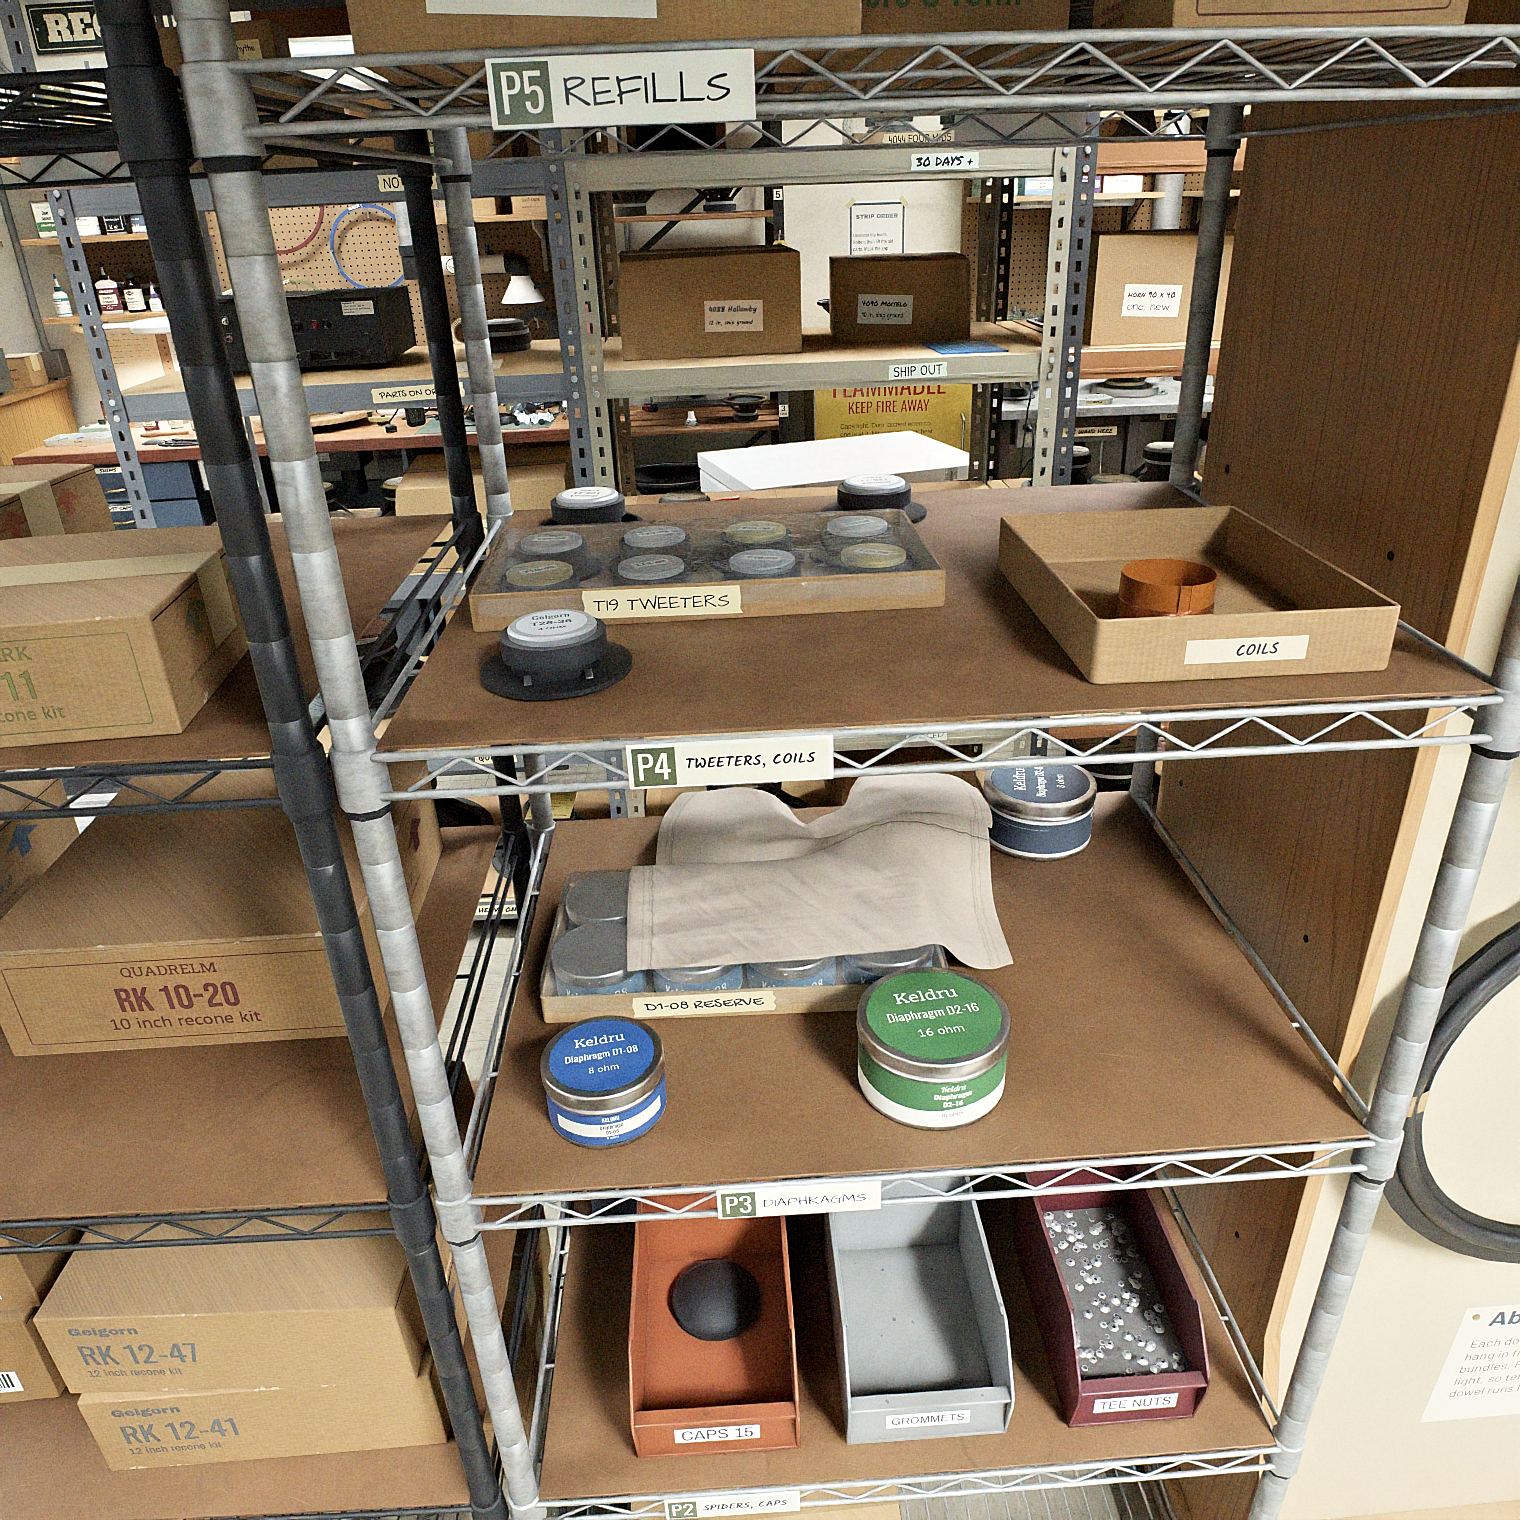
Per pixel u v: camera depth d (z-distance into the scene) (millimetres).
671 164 1977
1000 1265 1243
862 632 827
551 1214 1971
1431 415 822
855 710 704
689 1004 1018
